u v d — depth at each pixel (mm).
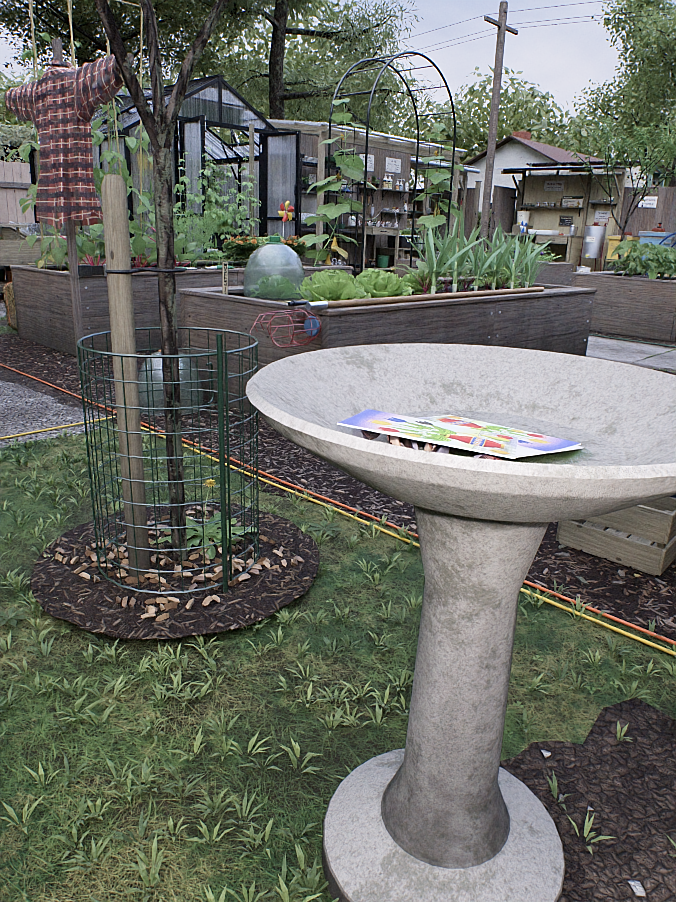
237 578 1493
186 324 3129
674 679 1246
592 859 871
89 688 1145
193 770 1001
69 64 2944
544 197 13764
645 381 762
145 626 1322
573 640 1362
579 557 1720
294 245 5207
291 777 996
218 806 934
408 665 1268
